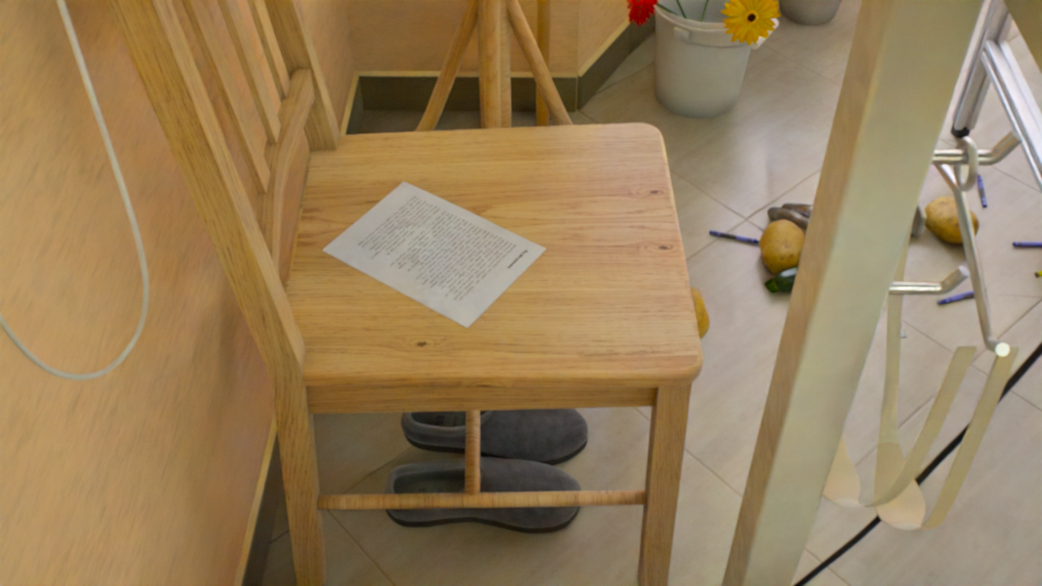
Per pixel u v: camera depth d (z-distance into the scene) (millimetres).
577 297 1193
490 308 1184
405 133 1402
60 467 876
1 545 783
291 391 1141
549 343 1147
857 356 807
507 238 1260
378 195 1318
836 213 714
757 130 2135
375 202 1309
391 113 2194
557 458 1581
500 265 1229
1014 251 1887
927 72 631
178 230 1145
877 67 632
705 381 1697
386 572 1474
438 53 2110
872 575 1459
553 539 1505
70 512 896
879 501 850
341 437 1633
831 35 2363
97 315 943
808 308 787
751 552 1004
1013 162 2054
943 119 655
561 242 1255
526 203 1303
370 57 2123
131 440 1025
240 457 1390
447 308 1184
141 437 1050
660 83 2165
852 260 739
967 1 598
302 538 1341
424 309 1185
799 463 903
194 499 1211
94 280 936
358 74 2144
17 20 794
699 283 1846
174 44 852
